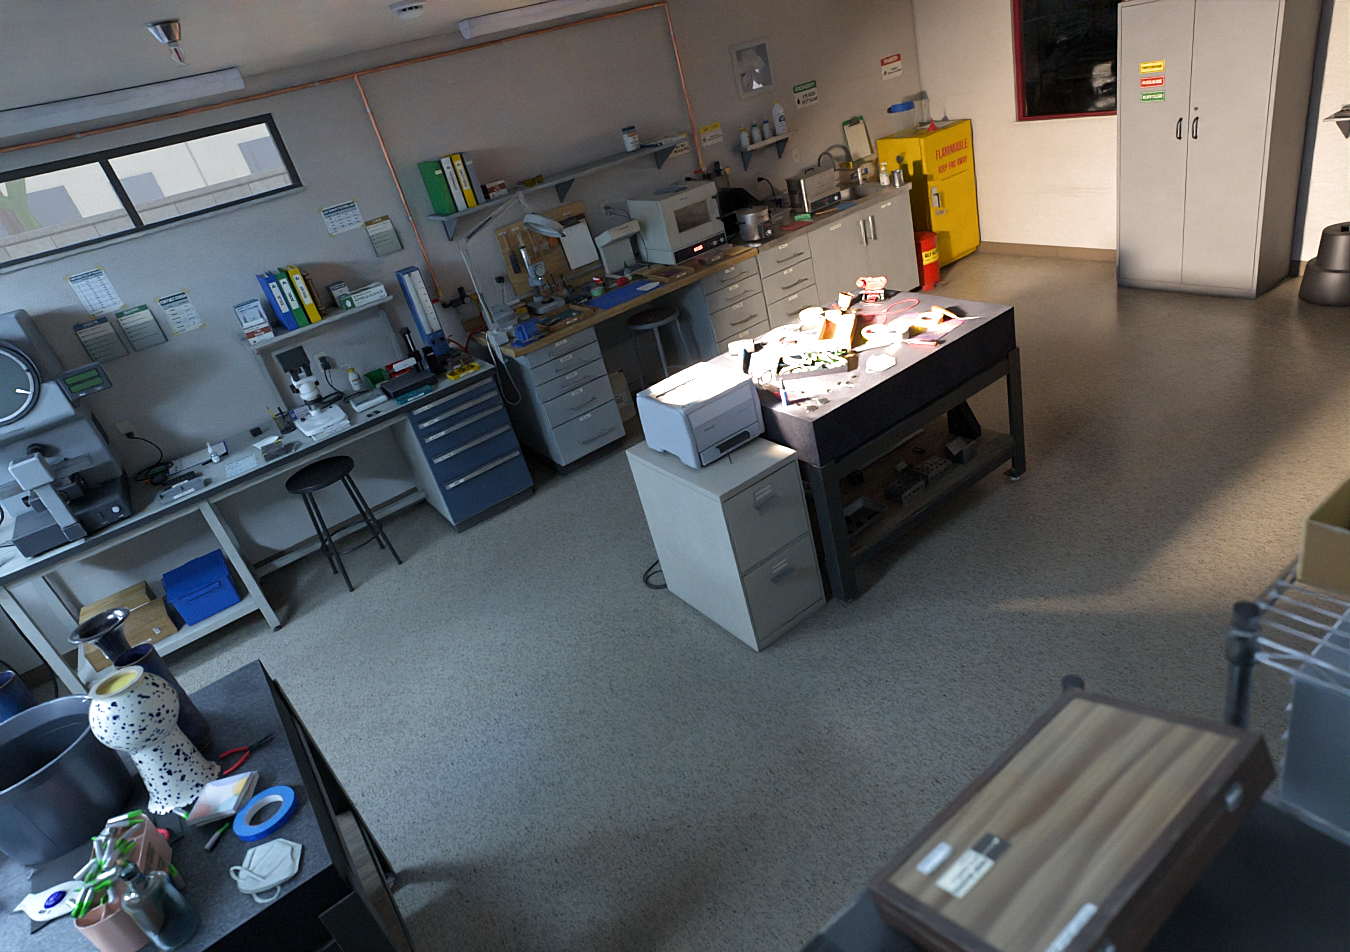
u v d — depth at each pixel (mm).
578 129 5280
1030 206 6602
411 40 4547
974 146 6767
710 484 3074
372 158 4624
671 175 5759
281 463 4047
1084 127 5971
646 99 5501
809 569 3373
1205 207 5125
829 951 736
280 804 1801
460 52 4714
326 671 3877
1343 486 943
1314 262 4938
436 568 4493
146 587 4350
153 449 4369
